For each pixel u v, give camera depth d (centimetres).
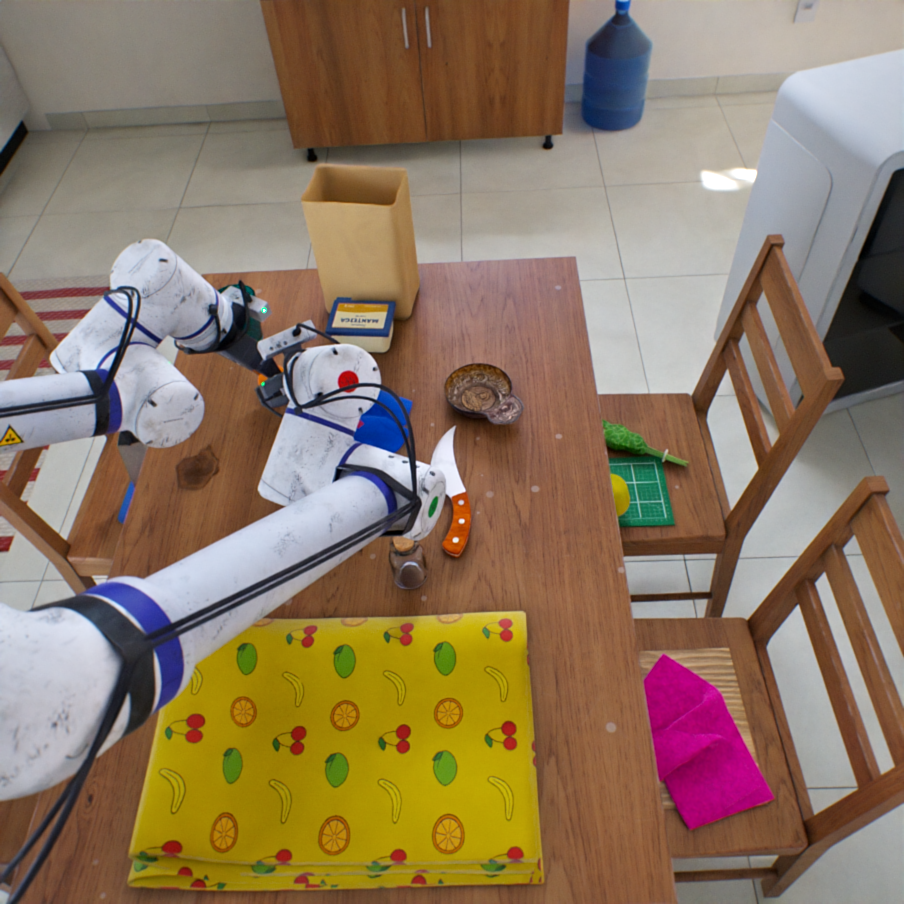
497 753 101.7
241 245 302.1
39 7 324.7
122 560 125.1
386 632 109.7
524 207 307.3
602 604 115.7
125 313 111.5
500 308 157.3
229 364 151.6
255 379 148.6
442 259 289.9
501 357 148.7
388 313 148.9
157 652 60.1
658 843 95.5
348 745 103.7
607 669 109.5
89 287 290.2
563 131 340.4
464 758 101.6
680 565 205.3
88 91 352.1
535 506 127.1
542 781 100.7
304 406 105.6
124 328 101.8
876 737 175.7
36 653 53.2
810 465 222.9
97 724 54.6
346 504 90.4
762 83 349.2
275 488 105.5
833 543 121.3
